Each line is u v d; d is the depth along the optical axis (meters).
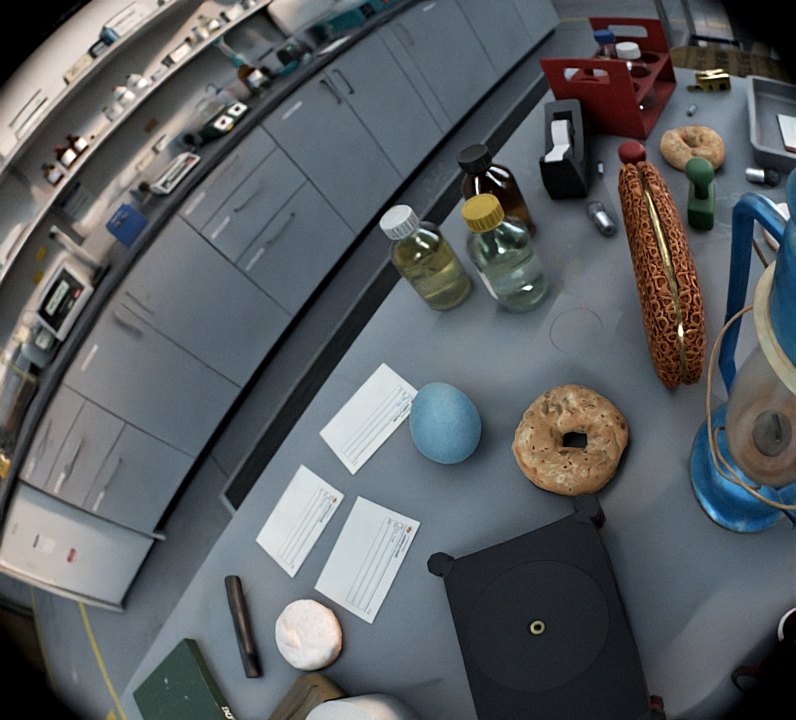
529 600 0.243
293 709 0.281
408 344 0.484
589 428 0.314
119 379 1.490
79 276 1.377
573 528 0.256
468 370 0.428
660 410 0.311
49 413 1.291
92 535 1.556
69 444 1.381
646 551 0.262
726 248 0.338
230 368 1.843
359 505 0.407
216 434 1.980
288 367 1.990
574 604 0.227
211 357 1.762
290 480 0.468
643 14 2.316
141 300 1.468
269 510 0.460
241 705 0.335
